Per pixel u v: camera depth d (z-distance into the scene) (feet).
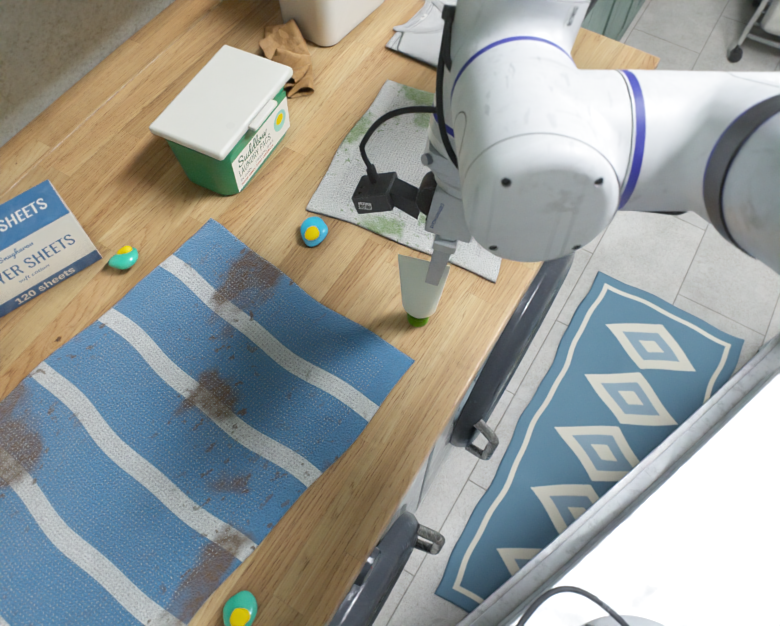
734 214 1.141
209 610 2.232
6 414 2.566
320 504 2.407
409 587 5.315
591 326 6.462
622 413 6.019
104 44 3.563
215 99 2.892
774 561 2.494
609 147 1.305
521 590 4.847
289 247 2.969
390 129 3.302
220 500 2.404
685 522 2.572
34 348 2.726
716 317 6.514
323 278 2.886
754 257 1.234
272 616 2.223
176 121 2.829
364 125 3.310
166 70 3.544
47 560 2.300
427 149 1.906
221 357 2.687
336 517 2.383
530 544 5.462
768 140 1.067
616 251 6.909
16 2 3.000
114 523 2.365
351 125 3.334
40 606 2.225
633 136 1.315
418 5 3.798
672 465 5.275
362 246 2.969
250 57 3.025
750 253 1.182
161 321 2.772
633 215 7.139
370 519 2.379
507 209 1.293
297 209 3.074
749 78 1.324
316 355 2.689
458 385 2.632
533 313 3.791
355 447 2.510
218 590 2.264
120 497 2.411
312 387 2.619
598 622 2.300
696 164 1.269
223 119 2.832
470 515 5.575
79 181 3.167
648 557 2.510
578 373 6.210
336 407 2.577
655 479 5.242
